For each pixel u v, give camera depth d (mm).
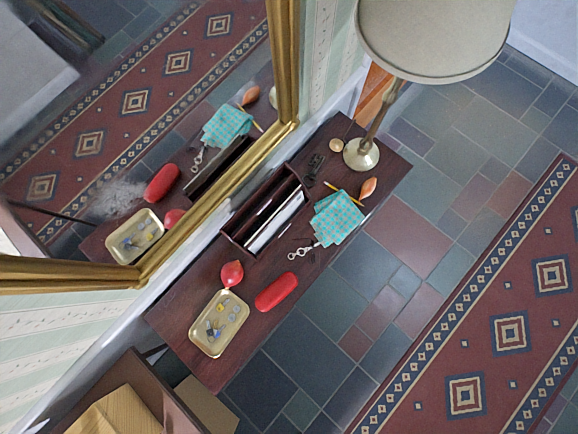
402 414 1505
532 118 1843
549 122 1833
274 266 942
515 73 1920
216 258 957
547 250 1653
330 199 971
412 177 1794
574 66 1818
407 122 1878
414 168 1806
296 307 1657
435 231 1714
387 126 1880
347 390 1548
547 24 1757
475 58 434
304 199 974
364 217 950
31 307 495
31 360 612
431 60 431
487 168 1784
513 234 1681
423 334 1585
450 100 1900
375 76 1965
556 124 1827
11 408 689
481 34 404
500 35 428
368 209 969
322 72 766
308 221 970
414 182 1786
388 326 1611
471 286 1629
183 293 936
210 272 947
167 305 930
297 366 1586
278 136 752
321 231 951
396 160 1003
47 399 780
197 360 889
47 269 425
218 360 886
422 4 385
